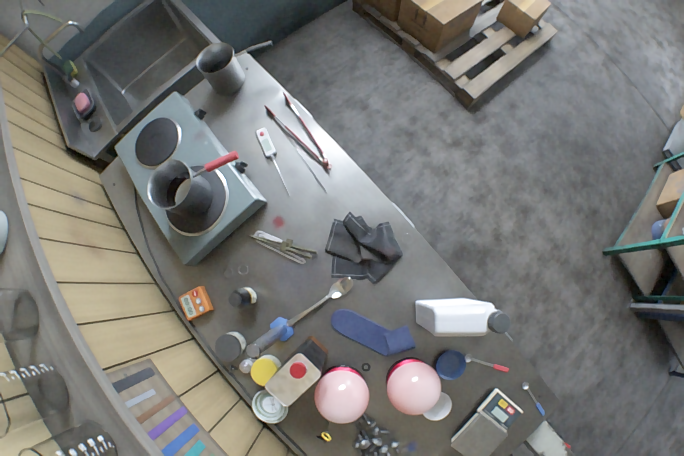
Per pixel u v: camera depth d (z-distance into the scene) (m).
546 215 1.692
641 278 1.505
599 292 1.611
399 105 1.799
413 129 1.773
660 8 2.117
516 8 1.607
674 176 1.551
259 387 0.743
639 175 1.747
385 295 0.786
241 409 0.719
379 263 0.785
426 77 1.837
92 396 0.263
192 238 0.732
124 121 0.861
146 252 0.800
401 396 0.626
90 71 0.933
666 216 1.544
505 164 1.742
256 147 0.852
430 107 1.799
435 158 1.743
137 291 0.699
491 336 0.767
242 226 0.814
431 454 0.711
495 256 1.651
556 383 1.522
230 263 0.797
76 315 0.449
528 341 1.569
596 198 1.713
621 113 1.831
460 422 0.727
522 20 1.649
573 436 1.455
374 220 0.818
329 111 1.790
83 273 0.542
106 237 0.718
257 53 1.838
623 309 1.590
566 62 1.893
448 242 1.663
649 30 2.028
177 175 0.701
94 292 0.541
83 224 0.647
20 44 0.708
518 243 1.663
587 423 1.467
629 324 1.572
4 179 0.308
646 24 2.042
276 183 0.834
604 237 1.670
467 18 1.609
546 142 1.772
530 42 1.768
